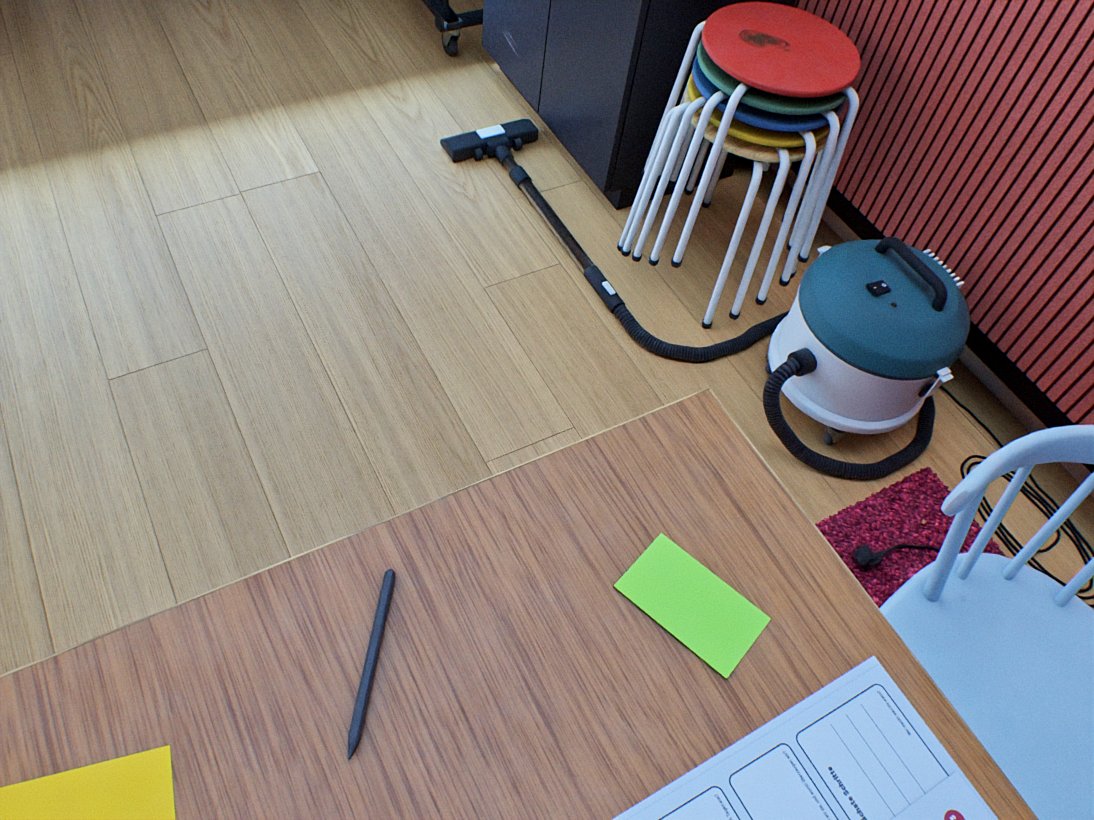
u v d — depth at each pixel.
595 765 0.688
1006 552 1.715
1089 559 1.717
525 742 0.693
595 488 0.842
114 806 0.635
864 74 1.841
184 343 1.827
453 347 1.891
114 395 1.733
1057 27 1.432
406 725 0.692
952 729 0.732
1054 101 1.482
